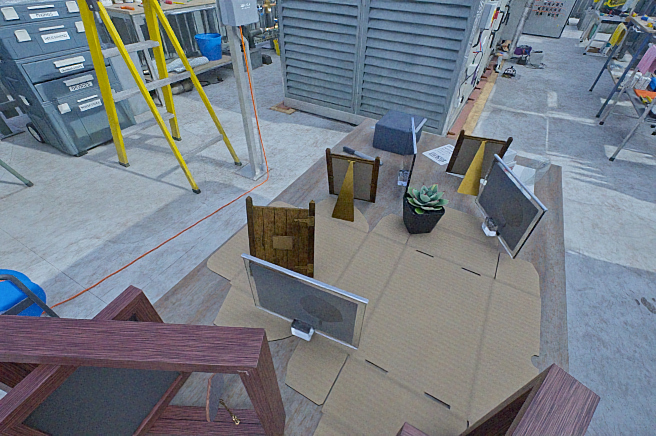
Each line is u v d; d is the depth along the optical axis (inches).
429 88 90.89
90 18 60.64
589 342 51.42
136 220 70.78
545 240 24.63
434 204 22.89
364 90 101.41
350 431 14.47
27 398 8.40
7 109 97.68
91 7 58.29
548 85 151.70
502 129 112.50
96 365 8.75
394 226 25.22
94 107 89.09
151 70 111.09
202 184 81.98
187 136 101.93
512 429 7.41
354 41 93.20
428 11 79.48
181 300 19.62
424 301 19.92
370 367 16.70
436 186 24.16
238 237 23.80
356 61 96.27
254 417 14.35
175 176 84.43
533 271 22.04
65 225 68.92
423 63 87.21
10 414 8.11
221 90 134.51
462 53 81.48
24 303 46.15
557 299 20.45
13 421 8.24
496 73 162.69
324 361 16.87
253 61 156.54
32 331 8.94
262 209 19.10
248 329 9.17
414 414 15.06
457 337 18.12
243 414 14.43
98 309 53.55
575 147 103.49
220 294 20.03
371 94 100.48
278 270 15.00
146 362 8.45
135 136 100.96
